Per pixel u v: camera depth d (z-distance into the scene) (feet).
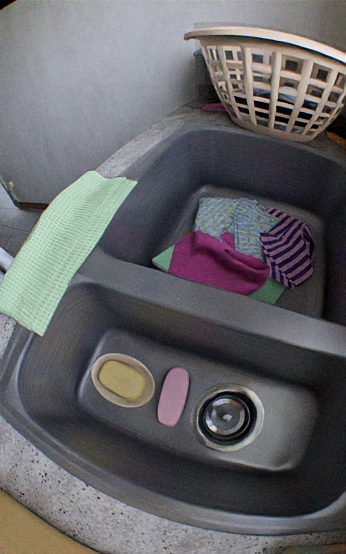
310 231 1.663
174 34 1.263
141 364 1.050
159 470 0.611
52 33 0.964
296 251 1.422
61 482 0.430
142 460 0.657
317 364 0.687
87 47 1.429
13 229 5.628
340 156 1.257
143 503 0.408
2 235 5.581
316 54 0.490
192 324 0.756
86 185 1.010
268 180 1.616
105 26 1.084
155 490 0.444
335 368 0.665
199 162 1.669
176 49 1.492
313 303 1.343
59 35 1.058
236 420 1.024
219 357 1.015
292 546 0.247
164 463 0.699
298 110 0.969
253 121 1.265
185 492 0.479
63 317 0.848
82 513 0.370
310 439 0.795
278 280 1.349
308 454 0.734
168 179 1.397
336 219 1.355
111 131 2.984
